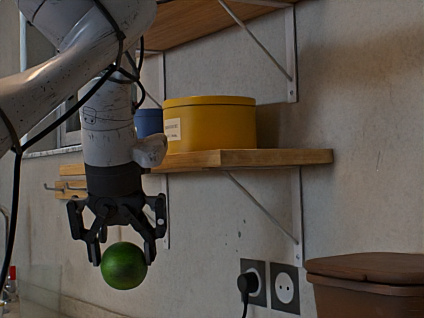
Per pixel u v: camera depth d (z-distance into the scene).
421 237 0.902
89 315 1.793
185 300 1.410
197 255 1.372
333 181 1.044
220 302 1.301
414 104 0.914
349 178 1.015
